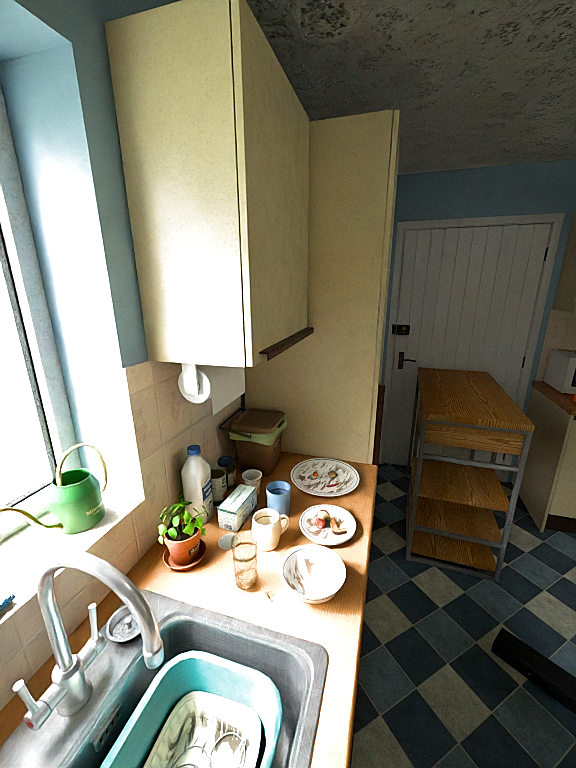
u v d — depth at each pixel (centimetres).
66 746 55.5
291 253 103.7
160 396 95.8
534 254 236.5
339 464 137.8
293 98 93.8
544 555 208.9
